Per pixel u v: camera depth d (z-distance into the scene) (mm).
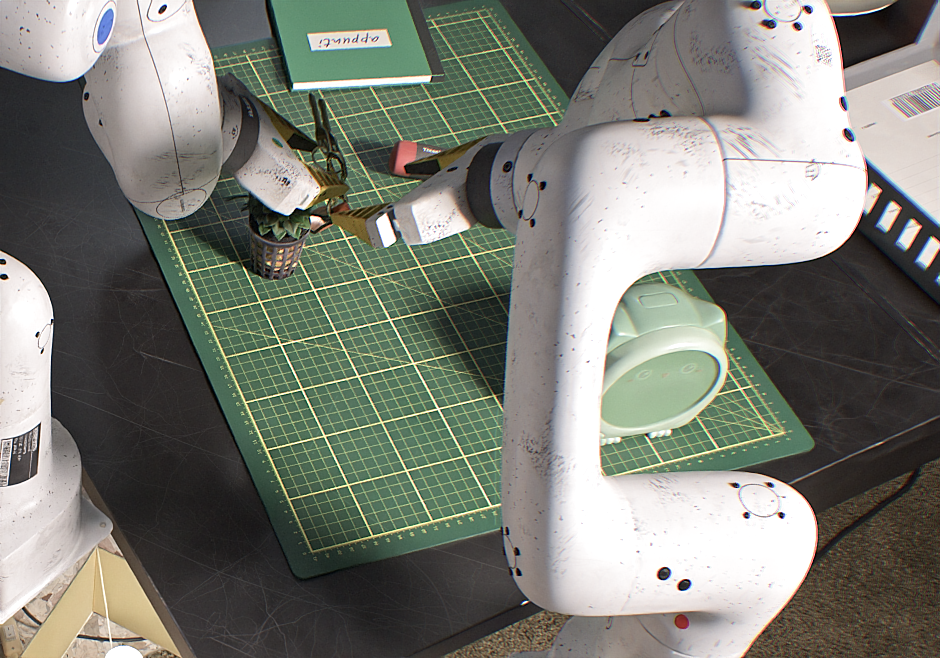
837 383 1261
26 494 1080
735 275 1332
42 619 2009
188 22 973
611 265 779
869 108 1457
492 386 1253
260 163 1145
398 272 1328
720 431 1227
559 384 801
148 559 1154
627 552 832
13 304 937
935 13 1476
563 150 787
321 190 1176
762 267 1338
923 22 1542
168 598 1133
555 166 787
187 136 993
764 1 793
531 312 807
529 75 1485
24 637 1993
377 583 1142
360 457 1209
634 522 835
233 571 1148
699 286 1321
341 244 1348
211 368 1262
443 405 1240
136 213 1371
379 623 1122
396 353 1273
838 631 1992
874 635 1988
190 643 1111
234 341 1280
